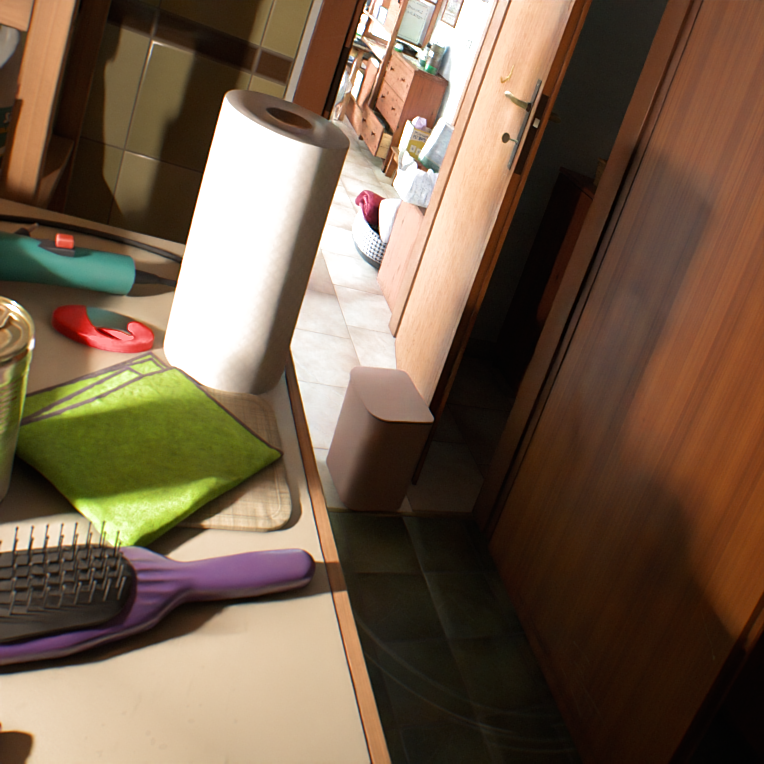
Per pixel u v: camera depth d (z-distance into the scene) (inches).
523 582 71.51
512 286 121.53
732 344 55.36
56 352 21.88
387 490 76.10
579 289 75.62
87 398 20.50
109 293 26.26
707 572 51.84
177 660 15.02
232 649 15.95
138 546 16.78
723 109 62.34
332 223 147.17
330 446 79.06
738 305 55.77
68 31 28.19
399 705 55.67
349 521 72.90
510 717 59.43
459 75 195.06
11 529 15.75
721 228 59.34
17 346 15.33
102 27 43.86
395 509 78.14
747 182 57.93
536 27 85.06
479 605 70.50
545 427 74.66
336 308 114.80
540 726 59.88
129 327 24.46
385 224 134.16
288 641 16.91
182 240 52.99
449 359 80.45
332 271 126.61
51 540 16.03
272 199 23.10
